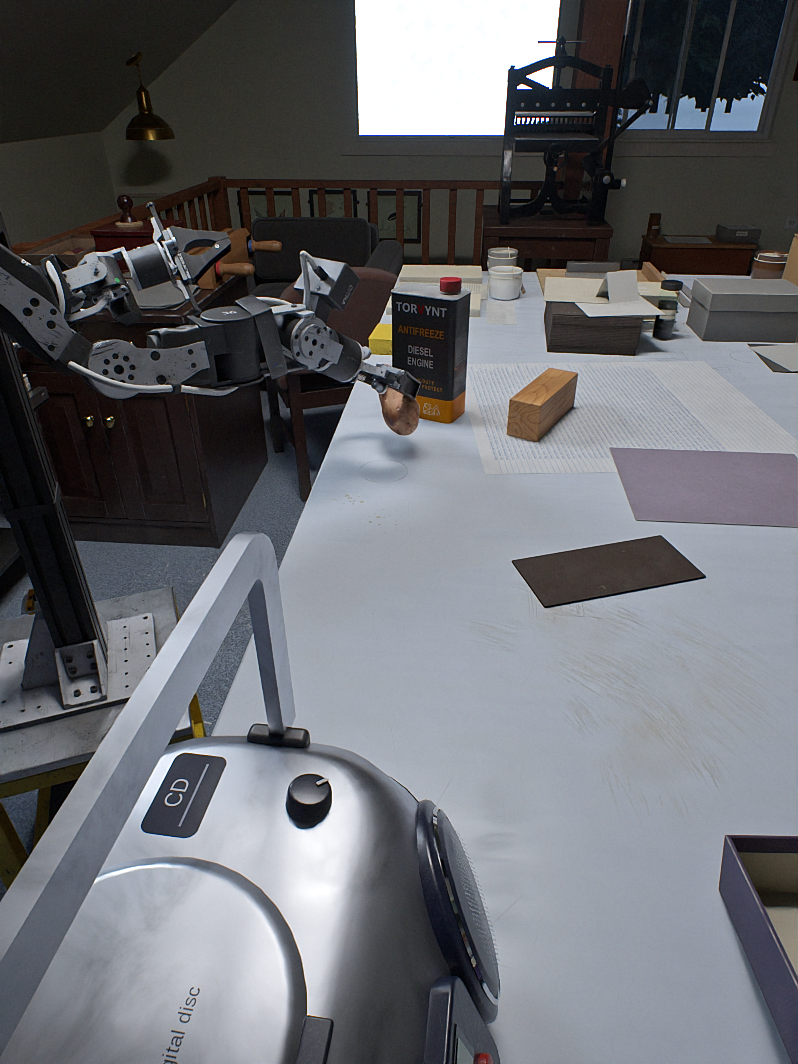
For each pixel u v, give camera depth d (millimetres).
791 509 860
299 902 313
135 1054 256
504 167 2920
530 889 457
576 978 411
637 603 708
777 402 1154
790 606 703
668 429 1064
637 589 725
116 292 1027
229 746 390
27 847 1373
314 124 4791
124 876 316
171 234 1047
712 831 492
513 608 703
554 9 4342
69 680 1073
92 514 2227
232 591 297
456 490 908
